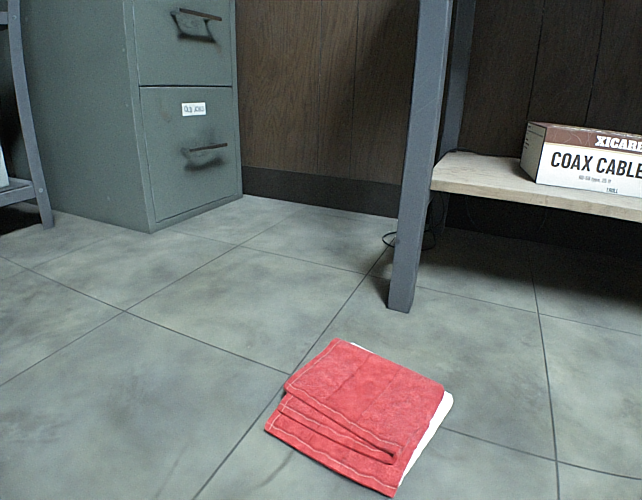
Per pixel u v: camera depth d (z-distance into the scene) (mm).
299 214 1043
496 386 436
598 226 813
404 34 854
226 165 1082
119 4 675
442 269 736
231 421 382
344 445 335
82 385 415
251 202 1141
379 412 359
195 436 362
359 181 1035
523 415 392
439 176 581
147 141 809
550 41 730
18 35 712
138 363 458
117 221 911
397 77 898
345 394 380
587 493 298
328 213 1058
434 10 419
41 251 763
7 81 936
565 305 613
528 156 631
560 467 328
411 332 538
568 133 520
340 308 593
